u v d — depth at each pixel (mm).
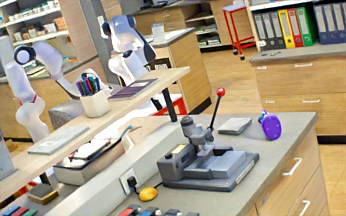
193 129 1947
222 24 7448
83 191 1869
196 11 8132
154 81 2115
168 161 1892
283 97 3743
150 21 8262
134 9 8683
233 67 6627
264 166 1868
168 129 2238
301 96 3643
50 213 1765
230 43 7516
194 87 5220
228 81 6092
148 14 8219
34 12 5473
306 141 2141
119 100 2033
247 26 7203
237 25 7298
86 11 5320
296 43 3677
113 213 1870
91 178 2168
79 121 1919
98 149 2232
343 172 3277
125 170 1956
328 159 3516
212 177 1841
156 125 2679
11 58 5912
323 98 3537
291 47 3717
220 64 6975
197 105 5253
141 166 2033
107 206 1869
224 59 7176
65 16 5136
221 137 2260
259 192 1736
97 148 2230
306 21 3546
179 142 2243
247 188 1751
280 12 3640
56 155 1620
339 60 3329
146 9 8475
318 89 3530
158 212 1738
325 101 3538
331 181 3221
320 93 3546
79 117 1973
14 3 5916
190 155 1963
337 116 3530
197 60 5281
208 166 1870
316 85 3526
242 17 7185
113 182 1900
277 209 1895
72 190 2186
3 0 5710
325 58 3388
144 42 2605
